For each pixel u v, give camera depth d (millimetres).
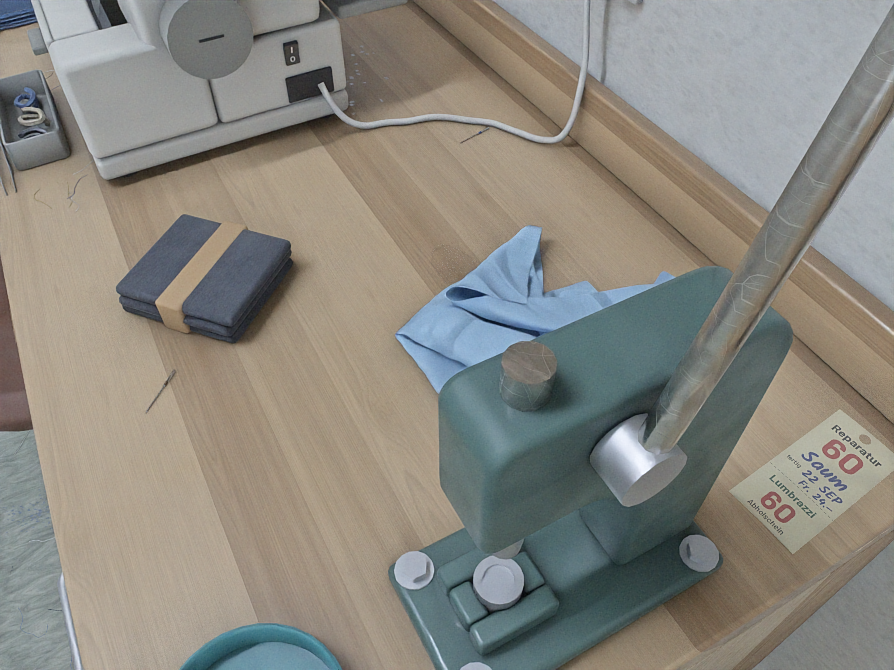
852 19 418
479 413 237
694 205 565
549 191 631
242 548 416
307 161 660
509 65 731
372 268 568
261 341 519
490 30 739
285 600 396
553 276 562
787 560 410
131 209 616
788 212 178
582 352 252
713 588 400
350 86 745
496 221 604
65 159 665
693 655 378
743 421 319
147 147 626
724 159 553
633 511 347
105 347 515
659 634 384
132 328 527
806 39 450
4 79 706
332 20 631
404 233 595
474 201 622
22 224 604
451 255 577
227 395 487
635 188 623
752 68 497
